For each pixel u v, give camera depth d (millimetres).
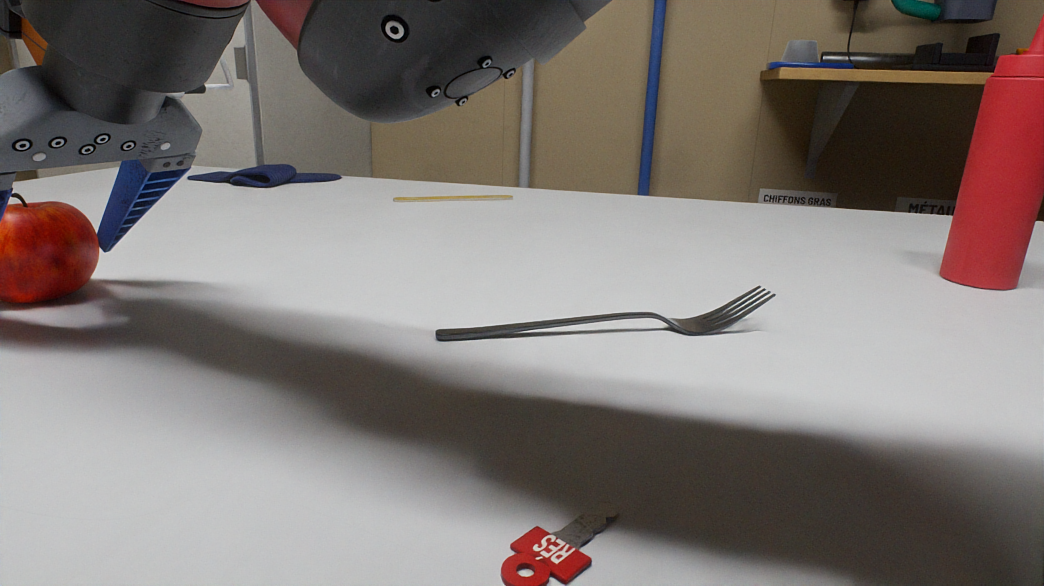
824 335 410
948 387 344
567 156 1449
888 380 349
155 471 248
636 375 344
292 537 215
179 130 377
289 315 410
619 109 1399
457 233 642
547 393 320
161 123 363
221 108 1107
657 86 1321
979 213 511
